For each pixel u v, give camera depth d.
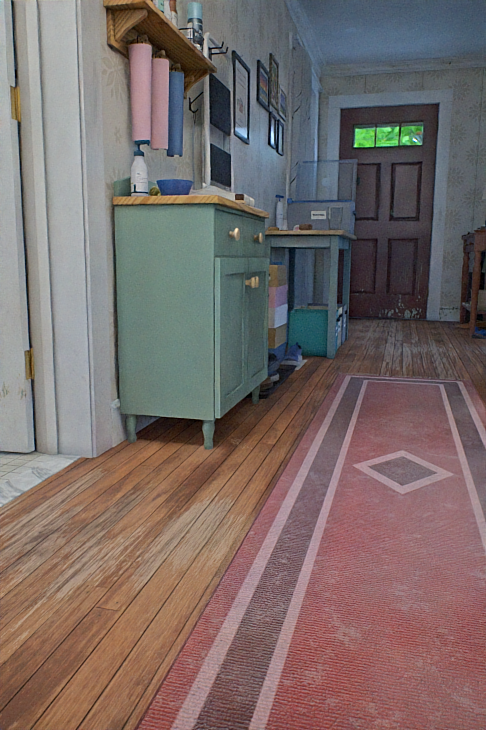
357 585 1.131
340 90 5.945
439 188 5.849
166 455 1.882
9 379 1.832
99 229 1.803
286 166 4.573
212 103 2.599
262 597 1.089
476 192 5.790
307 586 1.126
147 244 1.867
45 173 1.733
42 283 1.785
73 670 0.902
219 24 2.846
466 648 0.950
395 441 2.024
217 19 2.814
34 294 1.810
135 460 1.834
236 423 2.251
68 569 1.193
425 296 6.061
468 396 2.695
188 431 2.143
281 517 1.425
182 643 0.967
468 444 1.997
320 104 6.012
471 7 4.493
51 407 1.847
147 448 1.950
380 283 6.149
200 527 1.383
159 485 1.635
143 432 2.127
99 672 0.898
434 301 6.030
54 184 1.736
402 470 1.747
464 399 2.637
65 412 1.850
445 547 1.282
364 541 1.307
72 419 1.848
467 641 0.968
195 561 1.228
